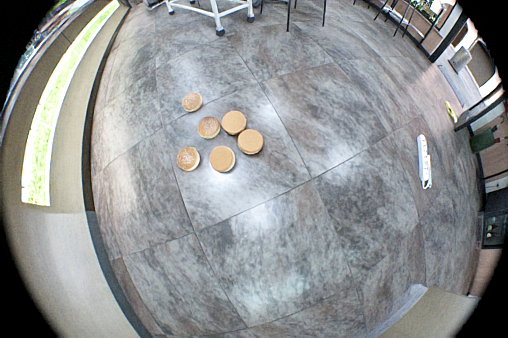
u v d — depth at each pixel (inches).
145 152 31.05
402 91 32.44
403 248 23.73
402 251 23.60
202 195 28.57
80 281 14.11
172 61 37.08
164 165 30.15
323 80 33.04
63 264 11.86
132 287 24.21
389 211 26.03
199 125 29.51
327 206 27.19
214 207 28.03
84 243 20.84
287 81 33.14
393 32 41.55
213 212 27.85
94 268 19.94
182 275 25.29
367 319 20.26
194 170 29.63
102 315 13.38
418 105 31.38
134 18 55.32
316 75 33.42
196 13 44.50
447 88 34.20
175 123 32.08
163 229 27.39
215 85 33.71
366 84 32.77
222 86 33.53
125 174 30.22
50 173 16.52
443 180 25.92
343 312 21.78
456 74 39.73
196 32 40.07
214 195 28.49
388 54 36.33
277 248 26.07
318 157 29.16
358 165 28.47
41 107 12.70
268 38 37.13
